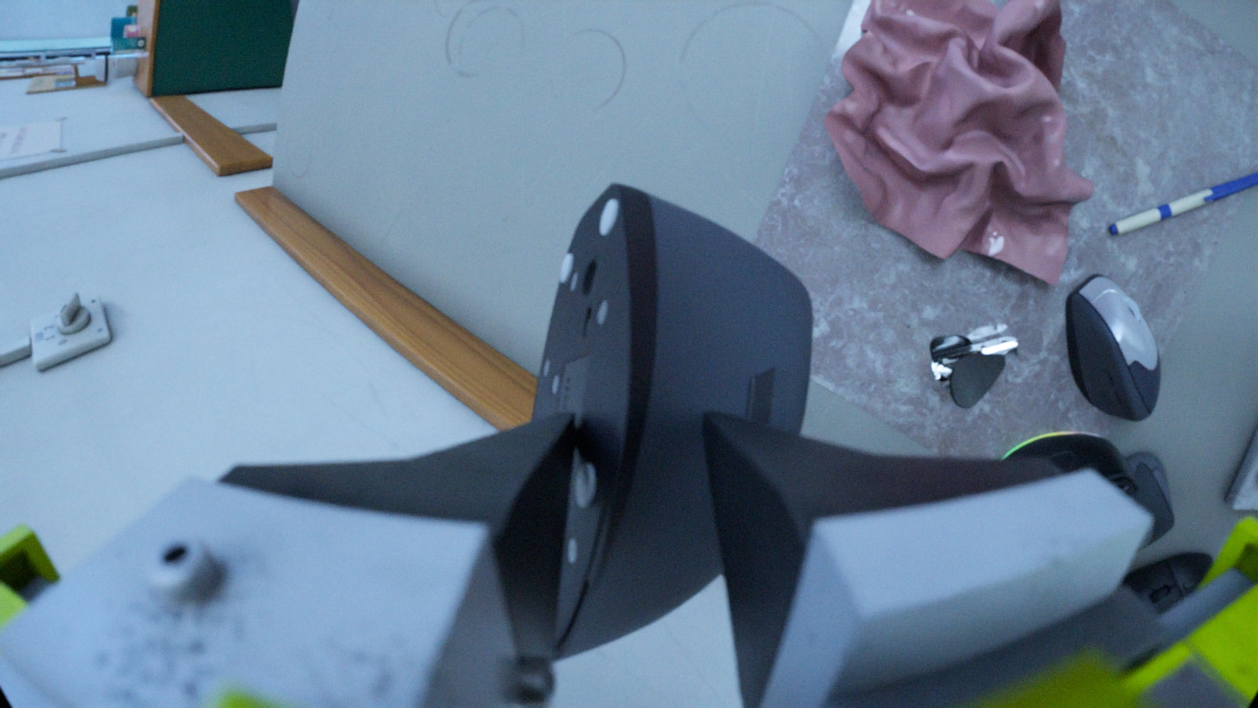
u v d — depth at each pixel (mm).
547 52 333
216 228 470
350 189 492
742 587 58
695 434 98
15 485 130
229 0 920
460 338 449
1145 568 214
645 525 87
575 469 95
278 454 279
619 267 94
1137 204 177
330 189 513
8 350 174
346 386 362
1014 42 161
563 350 120
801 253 302
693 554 98
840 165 272
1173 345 183
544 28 327
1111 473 189
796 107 272
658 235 105
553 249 389
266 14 1078
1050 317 232
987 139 193
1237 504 155
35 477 144
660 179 330
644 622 96
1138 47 142
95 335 244
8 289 217
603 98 327
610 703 226
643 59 304
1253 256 132
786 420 113
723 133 300
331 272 462
